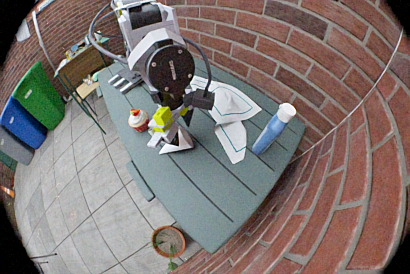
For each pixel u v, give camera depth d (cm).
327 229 12.2
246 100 47.7
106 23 117.0
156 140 22.7
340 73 24.3
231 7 35.2
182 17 54.4
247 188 30.9
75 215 59.1
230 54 53.3
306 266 9.2
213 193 30.1
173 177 31.7
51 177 69.6
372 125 14.1
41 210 42.2
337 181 19.0
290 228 22.2
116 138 103.9
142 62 15.0
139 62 14.8
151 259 55.7
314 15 19.1
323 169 28.2
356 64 18.1
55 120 100.5
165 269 52.8
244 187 31.1
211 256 42.1
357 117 22.3
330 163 26.6
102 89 51.4
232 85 52.5
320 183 25.2
